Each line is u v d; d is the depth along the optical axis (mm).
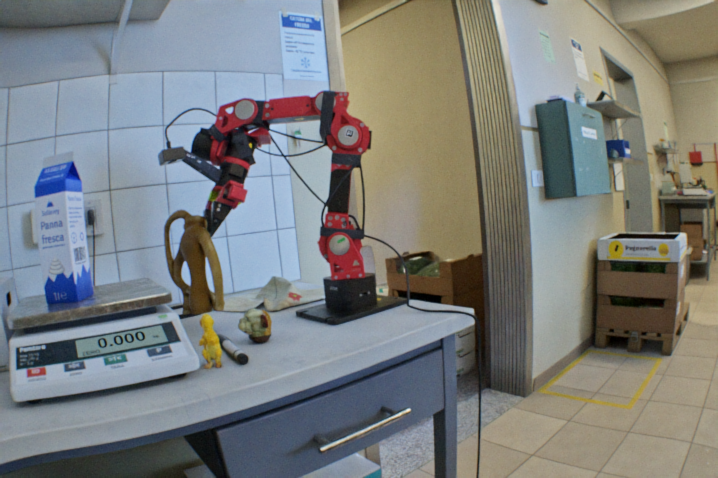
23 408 390
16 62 731
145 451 975
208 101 1086
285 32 1213
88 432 383
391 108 3464
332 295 833
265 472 556
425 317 753
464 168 2993
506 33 1945
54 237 551
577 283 2406
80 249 597
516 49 1995
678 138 5224
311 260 1295
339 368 595
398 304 848
